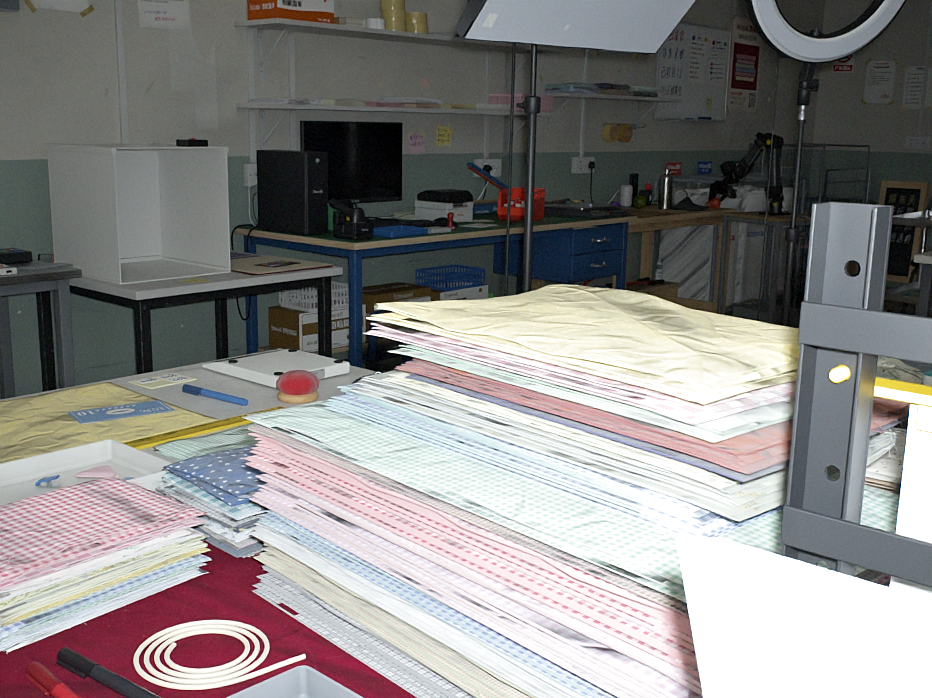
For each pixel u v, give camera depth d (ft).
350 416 3.061
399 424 2.912
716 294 19.676
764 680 1.294
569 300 2.829
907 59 24.184
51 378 11.631
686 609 1.996
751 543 2.188
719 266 19.549
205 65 12.722
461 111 15.006
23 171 11.245
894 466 2.794
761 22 7.517
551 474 2.499
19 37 10.988
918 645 1.102
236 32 12.978
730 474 2.005
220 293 10.784
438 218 13.981
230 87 13.038
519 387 2.419
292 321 13.422
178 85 12.488
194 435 4.807
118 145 10.814
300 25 12.650
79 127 11.642
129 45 11.936
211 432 4.875
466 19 6.076
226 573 3.347
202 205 11.431
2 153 11.046
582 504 2.383
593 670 2.175
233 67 13.025
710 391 2.010
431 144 15.868
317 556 2.980
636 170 20.196
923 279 12.539
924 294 12.557
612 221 15.765
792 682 1.262
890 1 7.784
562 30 6.459
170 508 3.267
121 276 10.765
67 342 10.280
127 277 10.706
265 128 13.533
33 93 11.194
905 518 1.676
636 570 2.085
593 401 2.238
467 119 16.382
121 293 10.099
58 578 2.924
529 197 7.034
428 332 2.616
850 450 1.589
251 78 13.196
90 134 11.752
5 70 10.933
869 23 7.817
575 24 6.467
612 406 2.201
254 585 3.251
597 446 2.283
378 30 13.590
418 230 12.782
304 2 12.846
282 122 13.721
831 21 25.209
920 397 1.595
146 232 11.909
